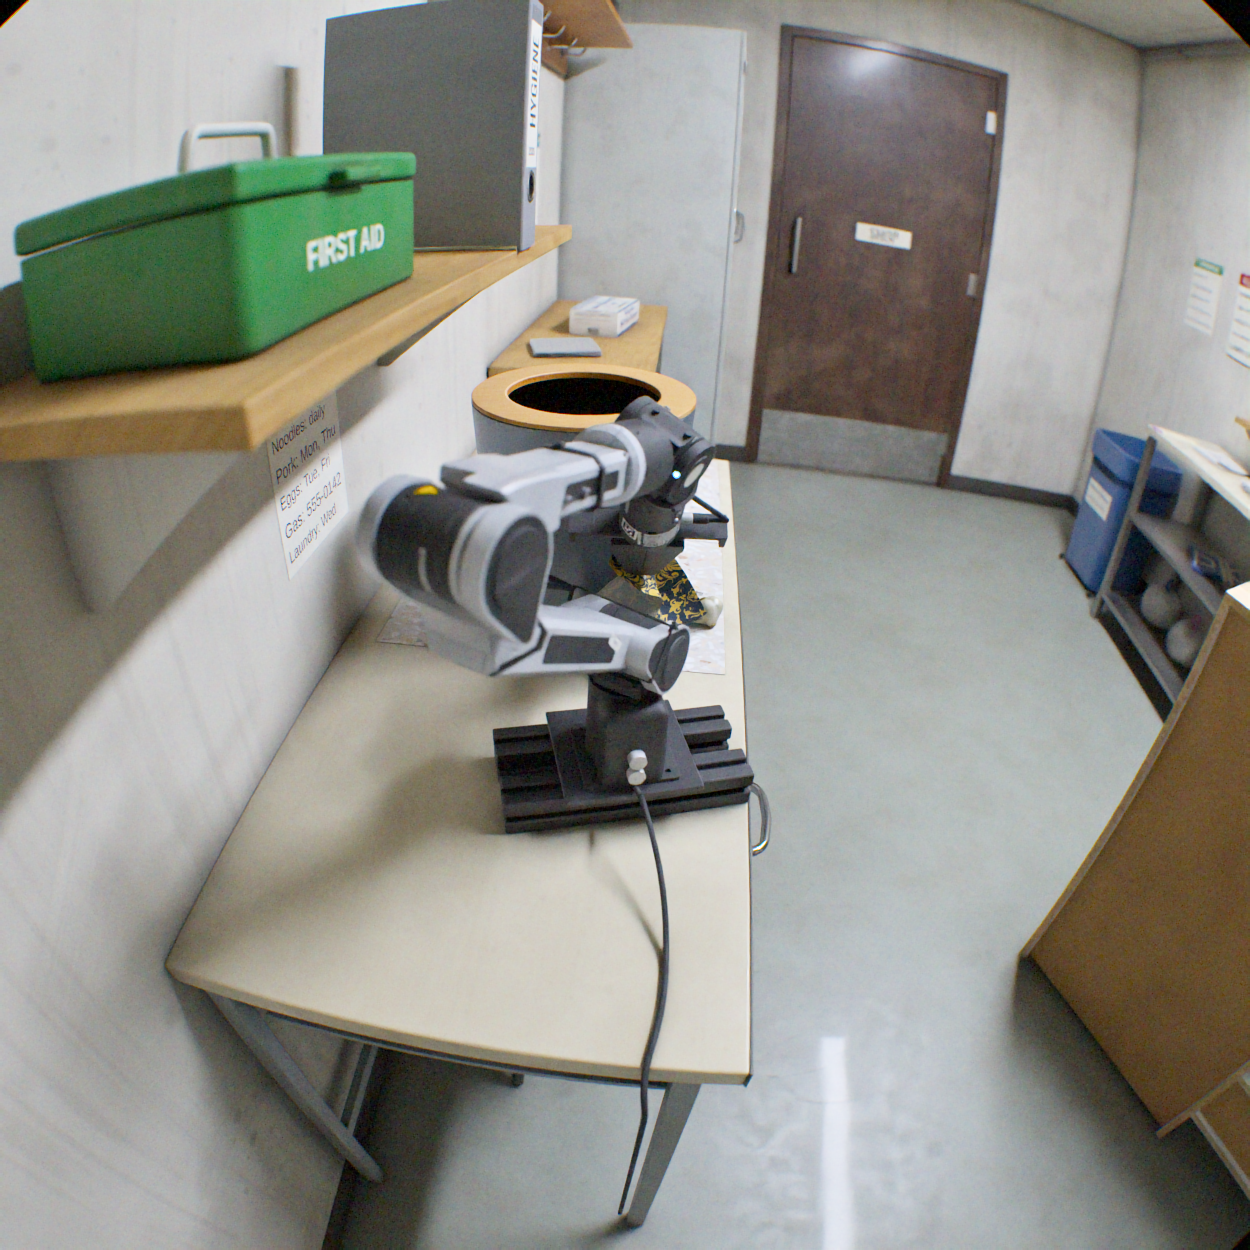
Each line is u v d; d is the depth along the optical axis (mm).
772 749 1903
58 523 407
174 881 572
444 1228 920
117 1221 390
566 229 869
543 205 1803
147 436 262
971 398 3131
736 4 2255
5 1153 291
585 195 1998
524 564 399
